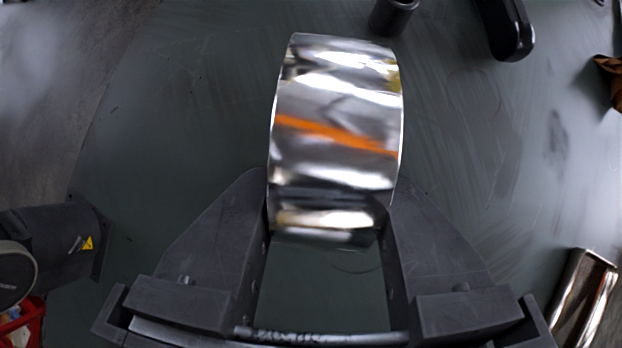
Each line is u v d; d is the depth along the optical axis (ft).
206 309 0.183
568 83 0.777
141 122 0.713
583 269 0.717
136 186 0.701
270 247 0.704
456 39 0.762
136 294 0.184
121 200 0.696
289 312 0.692
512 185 0.737
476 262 0.239
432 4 0.769
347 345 0.192
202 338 0.178
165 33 0.734
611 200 0.753
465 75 0.754
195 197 0.705
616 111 0.786
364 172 0.295
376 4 0.656
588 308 0.707
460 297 0.187
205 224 0.299
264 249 0.323
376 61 0.321
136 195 0.699
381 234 0.352
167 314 0.173
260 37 0.740
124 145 0.707
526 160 0.744
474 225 0.724
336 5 0.755
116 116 0.711
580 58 0.792
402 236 0.281
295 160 0.292
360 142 0.290
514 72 0.764
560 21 0.800
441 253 0.256
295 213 0.319
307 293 0.698
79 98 2.721
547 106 0.763
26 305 1.830
